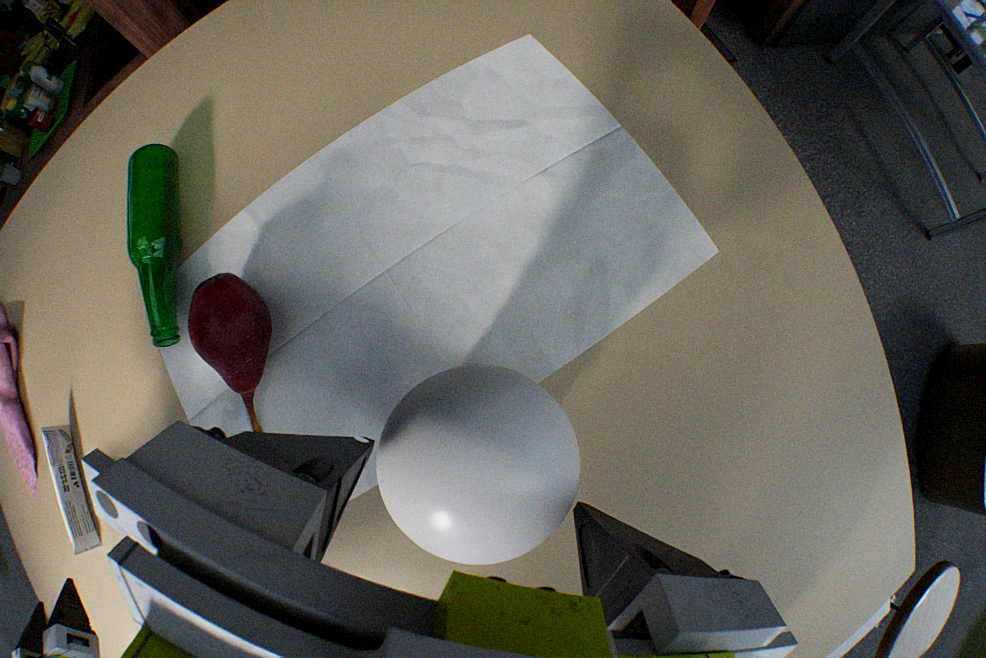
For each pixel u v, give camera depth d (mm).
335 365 283
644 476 263
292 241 295
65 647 111
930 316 1061
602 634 52
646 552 105
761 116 287
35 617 143
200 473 67
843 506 246
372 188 296
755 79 1211
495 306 281
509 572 261
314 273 291
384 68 309
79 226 320
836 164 1157
